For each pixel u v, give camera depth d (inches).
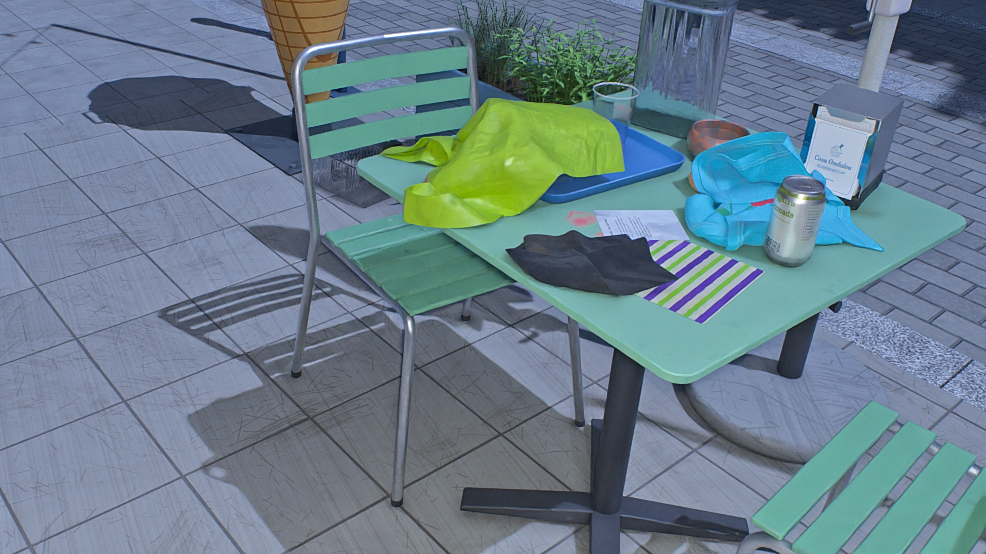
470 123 56.21
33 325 89.32
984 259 111.62
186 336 89.11
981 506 50.57
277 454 75.47
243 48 167.63
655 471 76.03
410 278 68.15
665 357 40.66
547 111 54.07
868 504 50.02
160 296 94.94
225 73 155.40
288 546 67.10
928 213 54.90
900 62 182.10
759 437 77.56
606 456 66.10
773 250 48.04
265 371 85.02
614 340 41.87
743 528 69.50
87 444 75.25
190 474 72.93
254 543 67.17
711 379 83.58
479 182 51.40
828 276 47.66
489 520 70.38
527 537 69.08
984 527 49.21
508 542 68.55
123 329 89.58
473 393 83.77
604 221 51.70
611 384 63.18
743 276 47.14
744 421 78.89
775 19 205.59
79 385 81.77
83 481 71.60
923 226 53.34
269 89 149.50
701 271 47.37
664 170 57.16
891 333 96.14
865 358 91.73
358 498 71.66
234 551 66.41
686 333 42.39
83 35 170.06
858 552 47.10
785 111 153.50
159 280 97.62
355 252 71.76
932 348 94.07
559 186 55.17
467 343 90.53
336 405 81.42
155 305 93.46
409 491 72.62
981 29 208.54
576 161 51.85
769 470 76.82
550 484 74.11
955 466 53.21
